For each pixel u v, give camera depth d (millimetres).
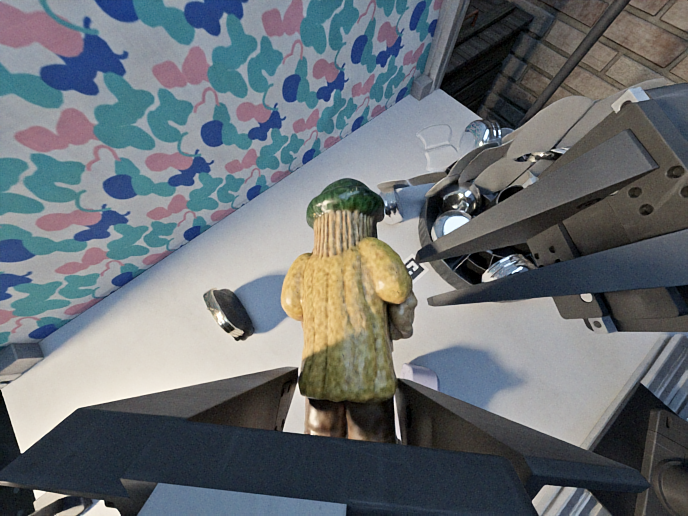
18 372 396
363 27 387
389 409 106
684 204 77
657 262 78
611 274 86
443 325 420
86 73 231
